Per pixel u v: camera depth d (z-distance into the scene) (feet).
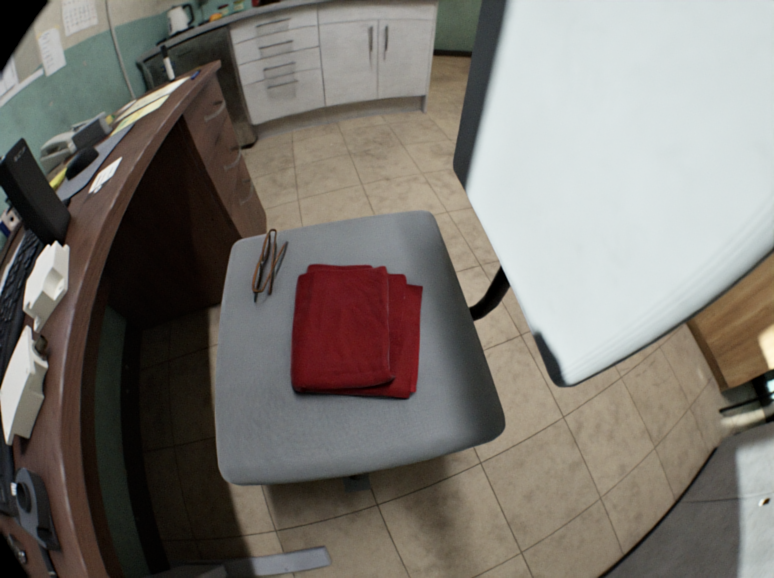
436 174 4.680
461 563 1.962
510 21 0.623
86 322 0.432
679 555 1.225
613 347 0.611
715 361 3.101
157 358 2.570
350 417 1.144
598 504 2.266
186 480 1.969
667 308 0.442
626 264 0.530
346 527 2.063
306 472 1.013
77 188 0.638
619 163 0.479
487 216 1.175
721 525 1.121
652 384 3.028
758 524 0.716
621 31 0.320
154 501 1.718
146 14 1.625
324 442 1.075
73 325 0.374
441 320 1.424
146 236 1.784
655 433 2.682
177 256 2.159
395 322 1.346
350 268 1.470
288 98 4.472
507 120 0.847
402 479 2.361
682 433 2.669
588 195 0.598
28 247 0.382
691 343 3.424
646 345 0.548
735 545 0.769
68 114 0.932
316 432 1.092
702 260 0.343
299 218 3.886
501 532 2.137
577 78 0.497
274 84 4.080
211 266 2.495
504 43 0.702
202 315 2.953
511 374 2.991
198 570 1.263
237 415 1.072
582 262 0.674
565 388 2.947
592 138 0.529
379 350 1.223
